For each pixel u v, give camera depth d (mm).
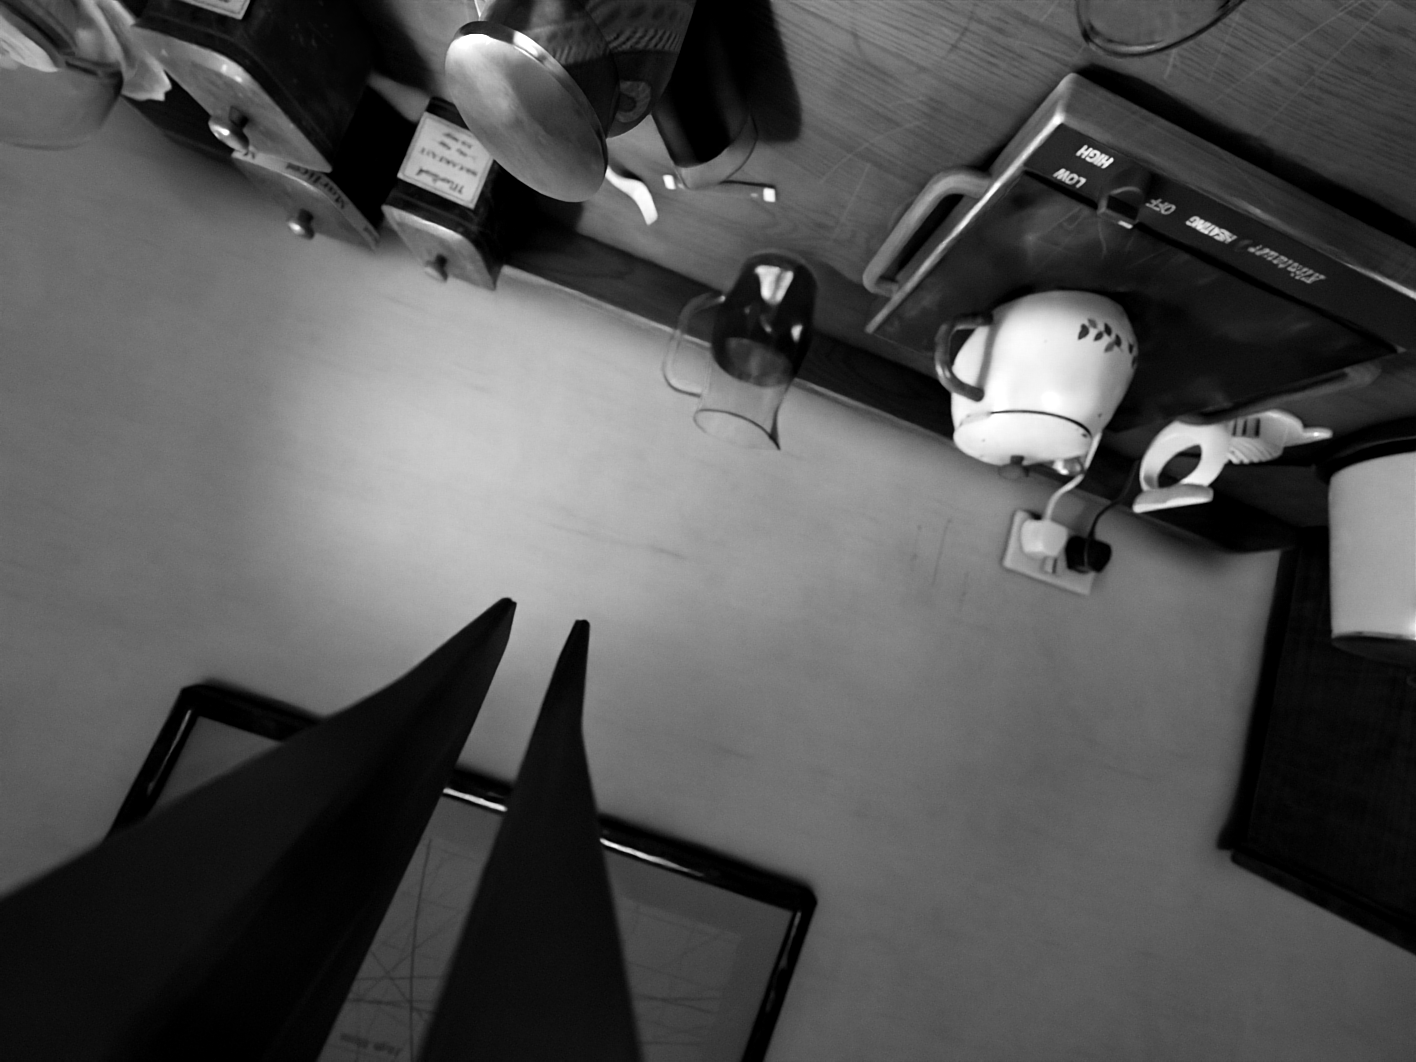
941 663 631
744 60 321
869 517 628
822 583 613
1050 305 356
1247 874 681
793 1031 575
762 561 604
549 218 545
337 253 551
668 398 598
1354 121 256
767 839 584
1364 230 289
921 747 620
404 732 59
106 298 514
